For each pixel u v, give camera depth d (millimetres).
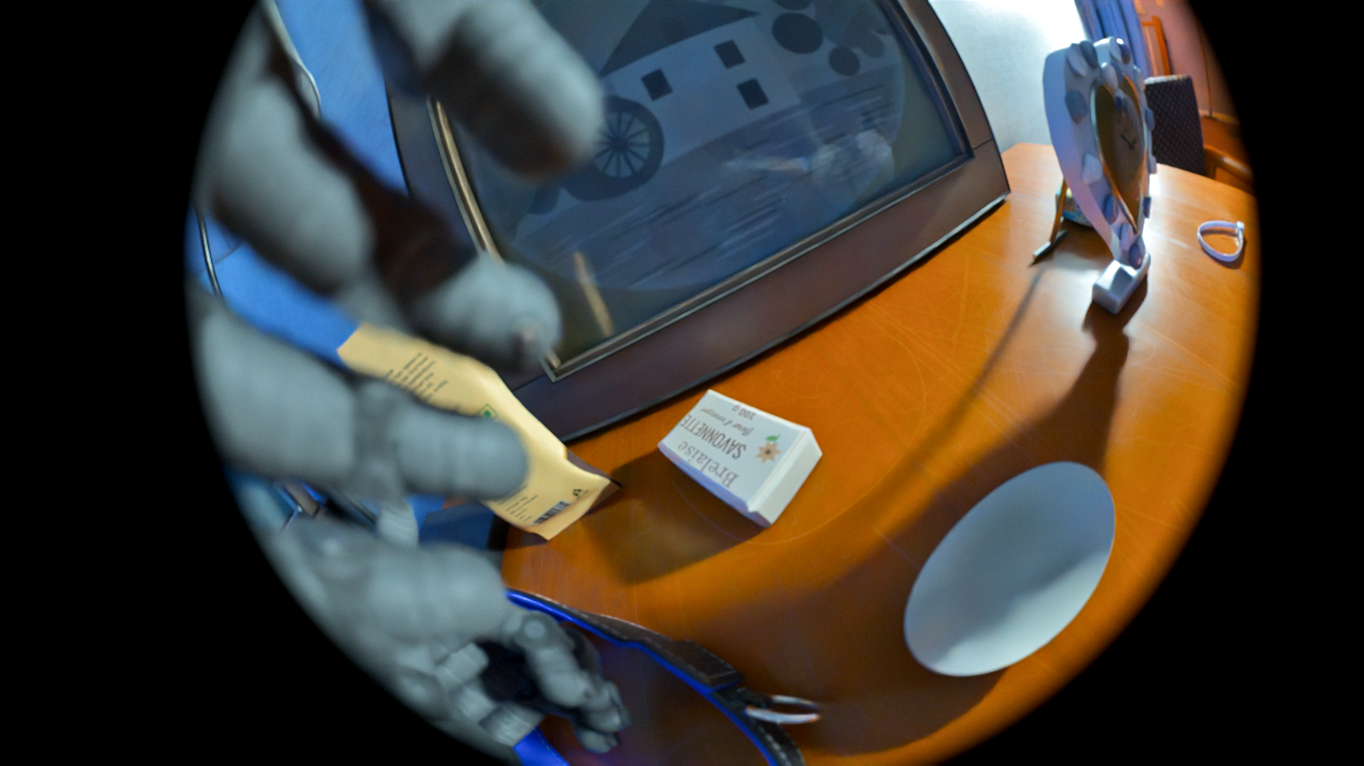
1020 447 88
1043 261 160
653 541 133
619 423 239
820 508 120
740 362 233
